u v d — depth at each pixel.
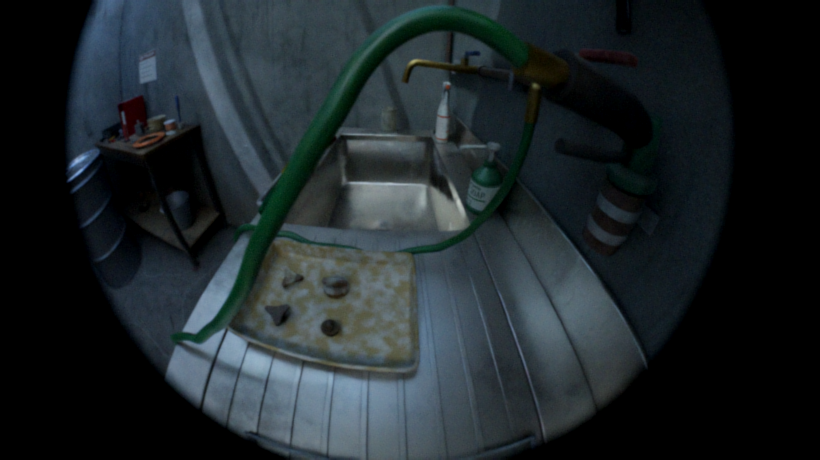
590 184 0.243
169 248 0.976
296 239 0.366
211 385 0.079
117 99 0.902
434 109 1.156
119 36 0.740
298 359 0.177
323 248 0.346
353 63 0.099
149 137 0.849
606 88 0.096
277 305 0.250
